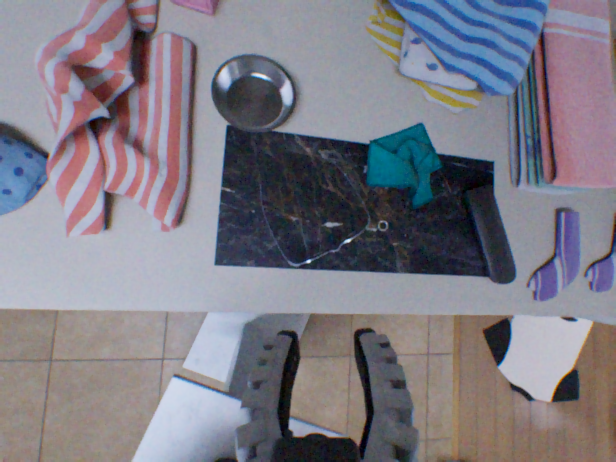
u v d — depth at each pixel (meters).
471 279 0.440
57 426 1.066
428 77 0.395
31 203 0.330
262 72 0.391
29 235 0.327
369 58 0.436
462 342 1.438
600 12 0.426
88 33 0.296
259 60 0.378
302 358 1.271
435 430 1.370
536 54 0.426
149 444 0.402
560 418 1.520
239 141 0.383
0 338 1.053
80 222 0.326
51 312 1.093
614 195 0.515
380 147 0.403
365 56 0.435
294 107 0.405
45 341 1.081
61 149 0.293
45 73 0.270
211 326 1.193
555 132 0.397
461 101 0.455
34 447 1.046
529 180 0.439
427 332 1.403
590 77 0.413
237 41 0.396
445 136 0.452
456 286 0.434
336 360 1.301
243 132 0.385
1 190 0.314
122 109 0.341
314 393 1.269
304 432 0.446
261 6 0.408
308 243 0.391
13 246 0.323
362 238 0.407
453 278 0.434
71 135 0.297
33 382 1.062
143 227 0.353
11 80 0.336
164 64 0.345
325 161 0.406
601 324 1.628
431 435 1.364
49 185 0.336
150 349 1.152
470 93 0.453
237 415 0.428
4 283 0.319
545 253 0.473
